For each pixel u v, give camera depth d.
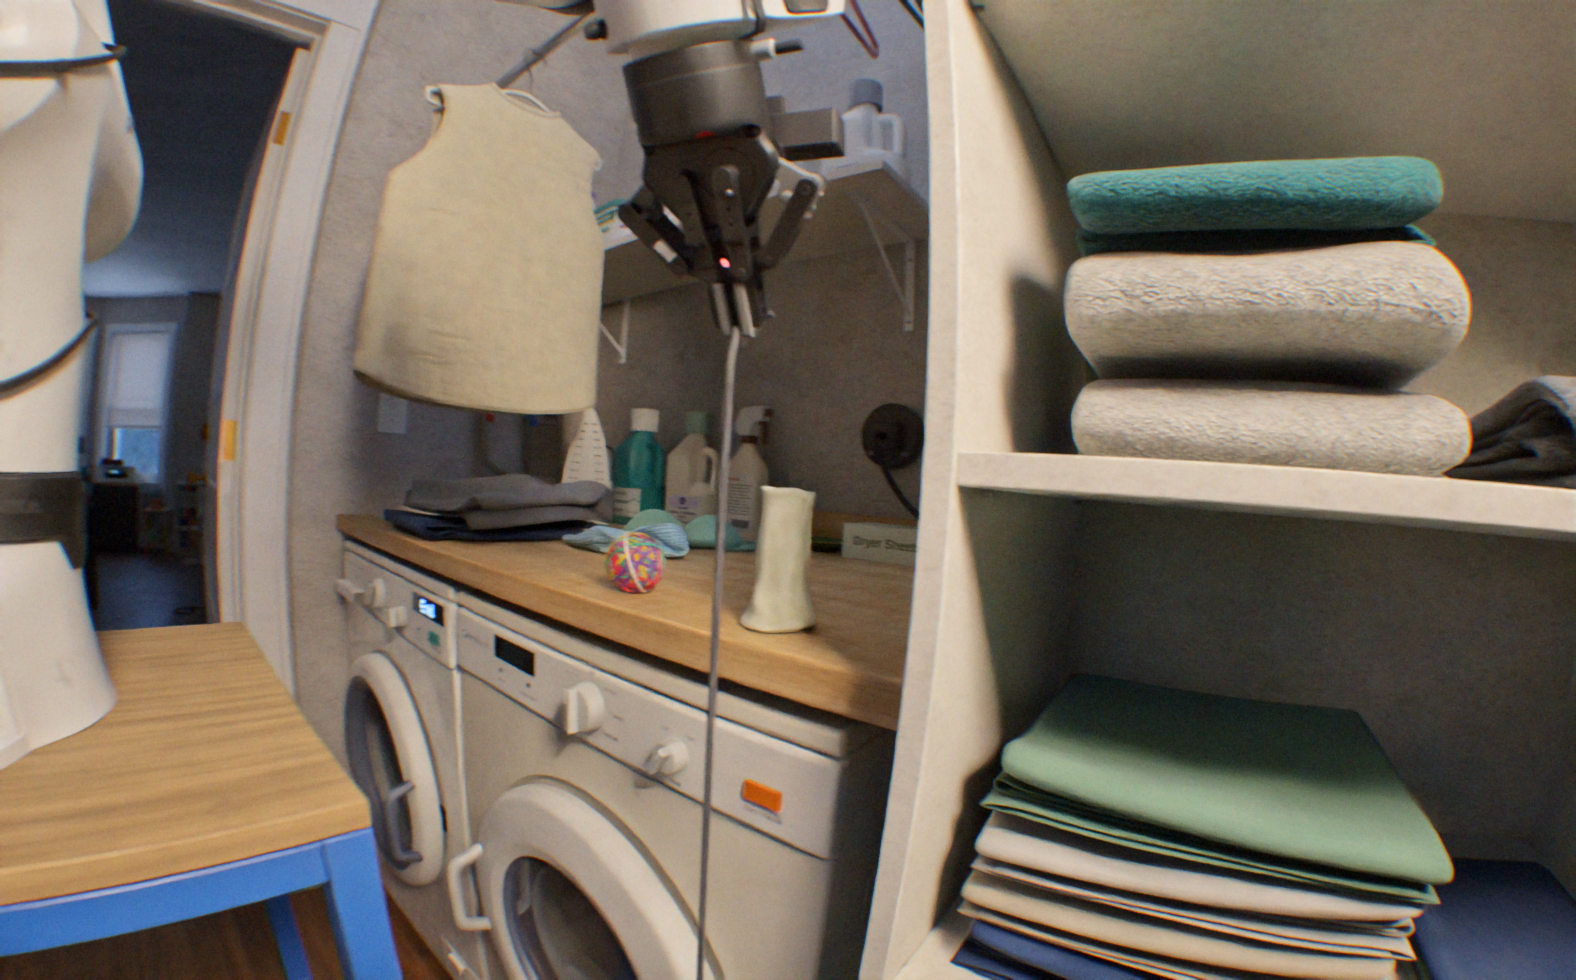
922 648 0.316
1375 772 0.272
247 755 0.241
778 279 1.294
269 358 1.024
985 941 0.324
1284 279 0.225
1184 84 0.353
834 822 0.406
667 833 0.519
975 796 0.414
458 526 0.916
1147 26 0.305
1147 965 0.265
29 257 0.165
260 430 1.025
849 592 0.688
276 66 1.780
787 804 0.428
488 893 0.682
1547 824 0.260
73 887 0.123
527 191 0.976
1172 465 0.241
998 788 0.349
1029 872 0.319
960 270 0.303
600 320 1.690
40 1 0.108
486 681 0.720
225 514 1.079
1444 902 0.240
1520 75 0.169
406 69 1.133
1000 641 0.412
